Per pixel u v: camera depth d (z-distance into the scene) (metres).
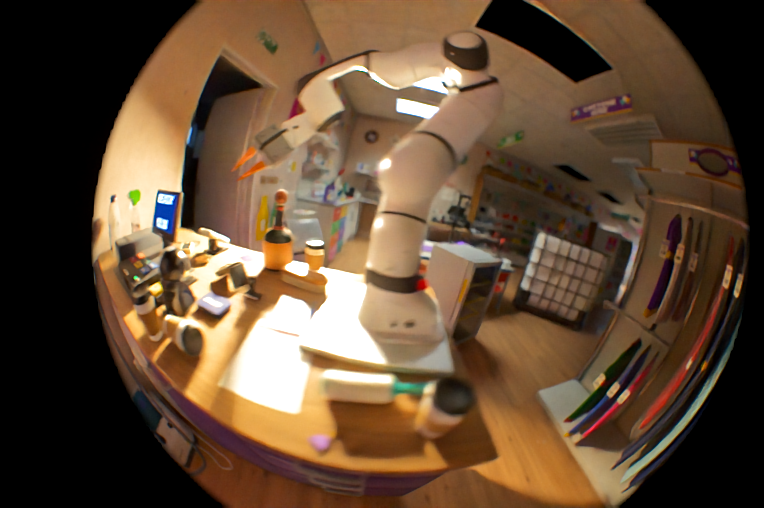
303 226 1.554
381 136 4.339
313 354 0.320
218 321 0.270
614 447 0.362
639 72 0.509
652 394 0.409
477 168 4.825
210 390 0.130
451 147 0.334
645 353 0.507
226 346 0.230
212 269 0.417
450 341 0.469
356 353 0.341
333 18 1.010
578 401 0.946
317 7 0.784
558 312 2.396
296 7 0.631
